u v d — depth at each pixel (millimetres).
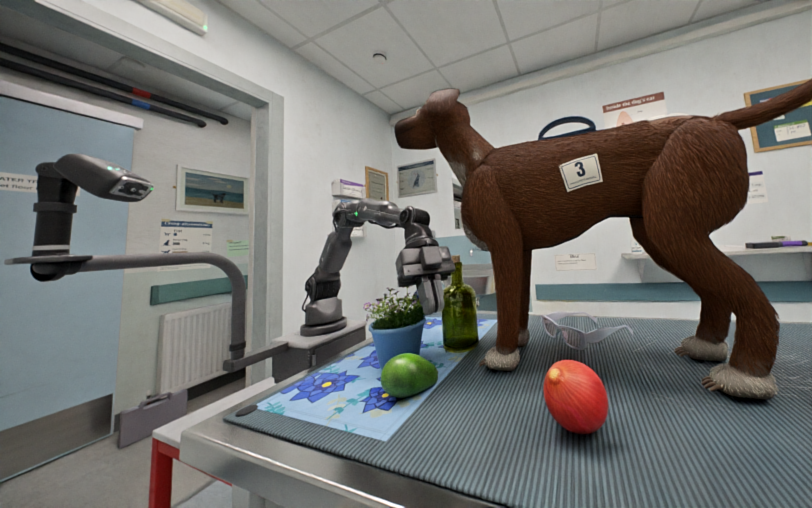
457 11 1534
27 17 1381
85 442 1548
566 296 1905
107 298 1672
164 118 2035
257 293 1471
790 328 521
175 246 2017
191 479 1262
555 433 288
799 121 1513
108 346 1657
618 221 1833
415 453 275
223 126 2383
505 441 282
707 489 214
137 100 1867
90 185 370
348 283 1963
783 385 342
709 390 343
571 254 1928
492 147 519
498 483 233
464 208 495
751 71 1624
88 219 1637
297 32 1597
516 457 260
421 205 2442
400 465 261
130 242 1816
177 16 1185
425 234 481
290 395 407
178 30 1219
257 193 1538
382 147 2492
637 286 1747
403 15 1534
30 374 1417
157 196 1957
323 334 760
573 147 430
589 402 264
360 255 2100
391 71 2008
